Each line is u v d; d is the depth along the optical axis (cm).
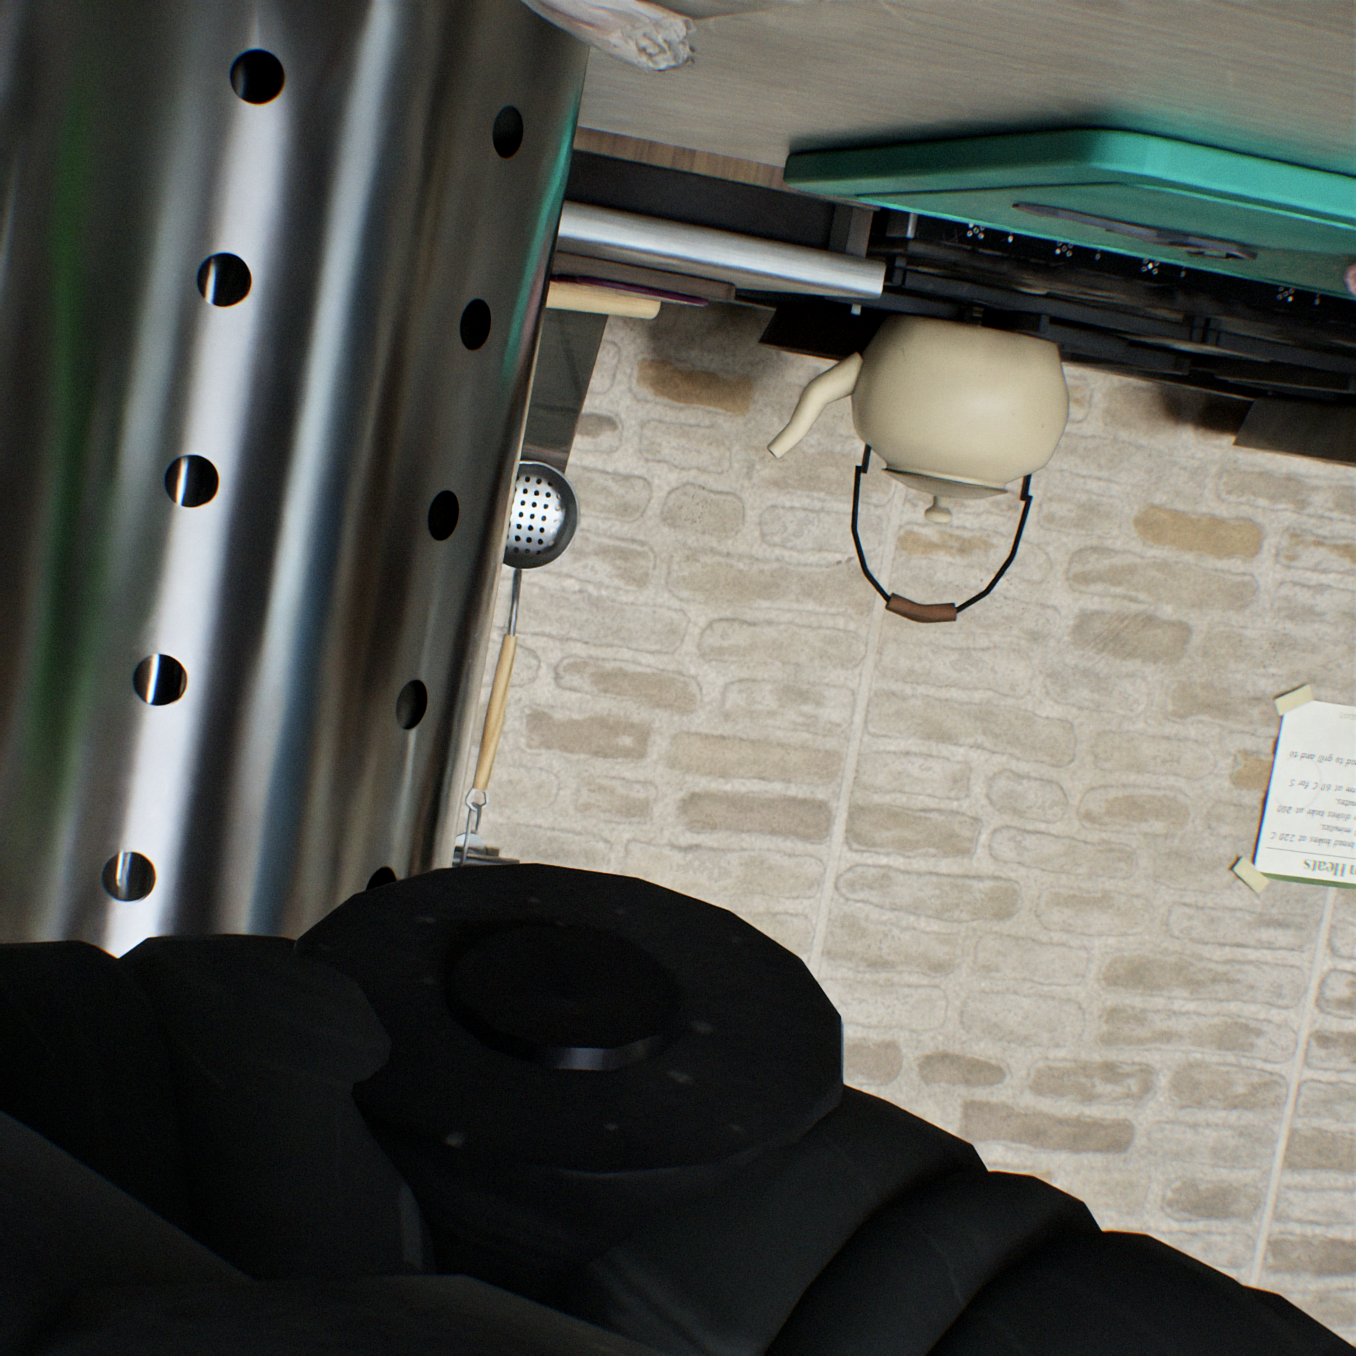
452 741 36.9
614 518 308.0
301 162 33.5
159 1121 7.2
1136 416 325.4
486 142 34.9
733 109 86.9
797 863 319.9
